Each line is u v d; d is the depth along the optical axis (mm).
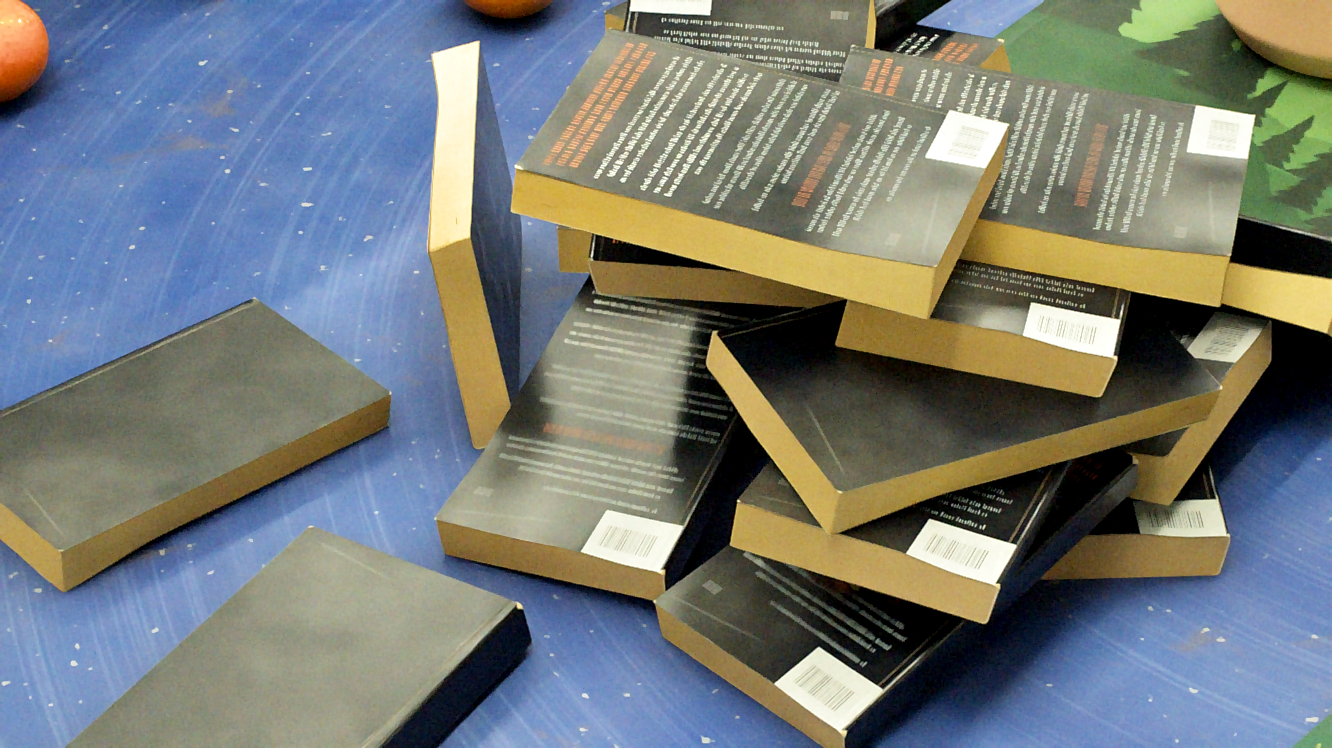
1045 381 1241
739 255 1226
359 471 1392
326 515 1366
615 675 1271
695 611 1265
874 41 1442
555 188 1240
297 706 1225
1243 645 1275
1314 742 1221
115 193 1598
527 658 1281
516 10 1720
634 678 1269
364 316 1497
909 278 1203
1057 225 1262
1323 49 1629
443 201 1371
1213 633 1282
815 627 1248
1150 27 1714
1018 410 1230
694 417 1335
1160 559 1309
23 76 1656
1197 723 1236
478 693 1253
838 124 1273
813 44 1383
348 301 1508
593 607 1307
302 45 1725
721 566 1282
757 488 1224
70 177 1613
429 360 1464
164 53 1721
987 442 1213
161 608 1315
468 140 1408
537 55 1708
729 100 1283
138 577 1333
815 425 1215
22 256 1550
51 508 1335
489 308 1367
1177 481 1304
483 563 1334
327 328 1489
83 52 1725
